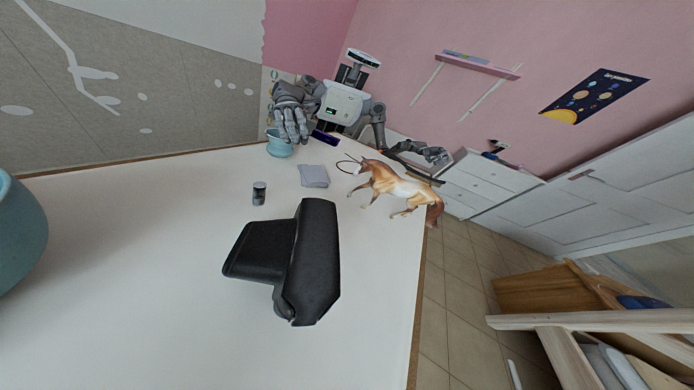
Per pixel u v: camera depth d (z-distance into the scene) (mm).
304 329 163
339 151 612
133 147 1052
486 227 1849
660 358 669
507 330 922
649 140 1054
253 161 385
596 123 1281
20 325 118
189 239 201
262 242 162
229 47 1071
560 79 1255
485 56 1374
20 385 101
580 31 1116
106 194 217
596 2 1040
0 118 666
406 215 373
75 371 110
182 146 1275
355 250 260
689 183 1087
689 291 1601
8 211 95
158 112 1026
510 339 884
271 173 367
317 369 143
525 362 811
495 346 832
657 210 1208
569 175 1310
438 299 955
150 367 120
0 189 126
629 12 1009
